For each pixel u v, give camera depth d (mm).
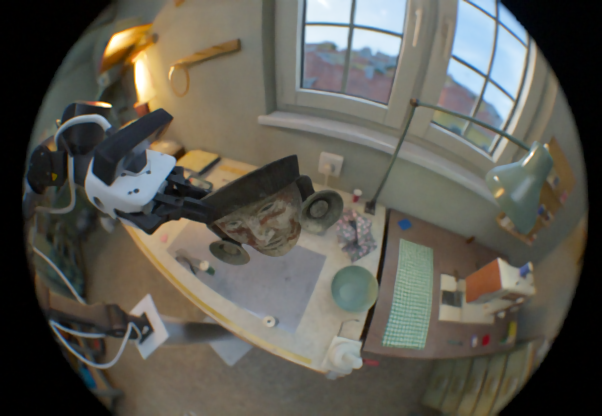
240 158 796
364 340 343
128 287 871
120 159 71
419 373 612
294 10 265
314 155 620
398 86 360
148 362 502
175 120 754
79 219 867
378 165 539
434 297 395
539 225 226
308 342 336
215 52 380
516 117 175
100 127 76
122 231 1239
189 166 734
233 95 531
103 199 83
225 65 433
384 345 318
